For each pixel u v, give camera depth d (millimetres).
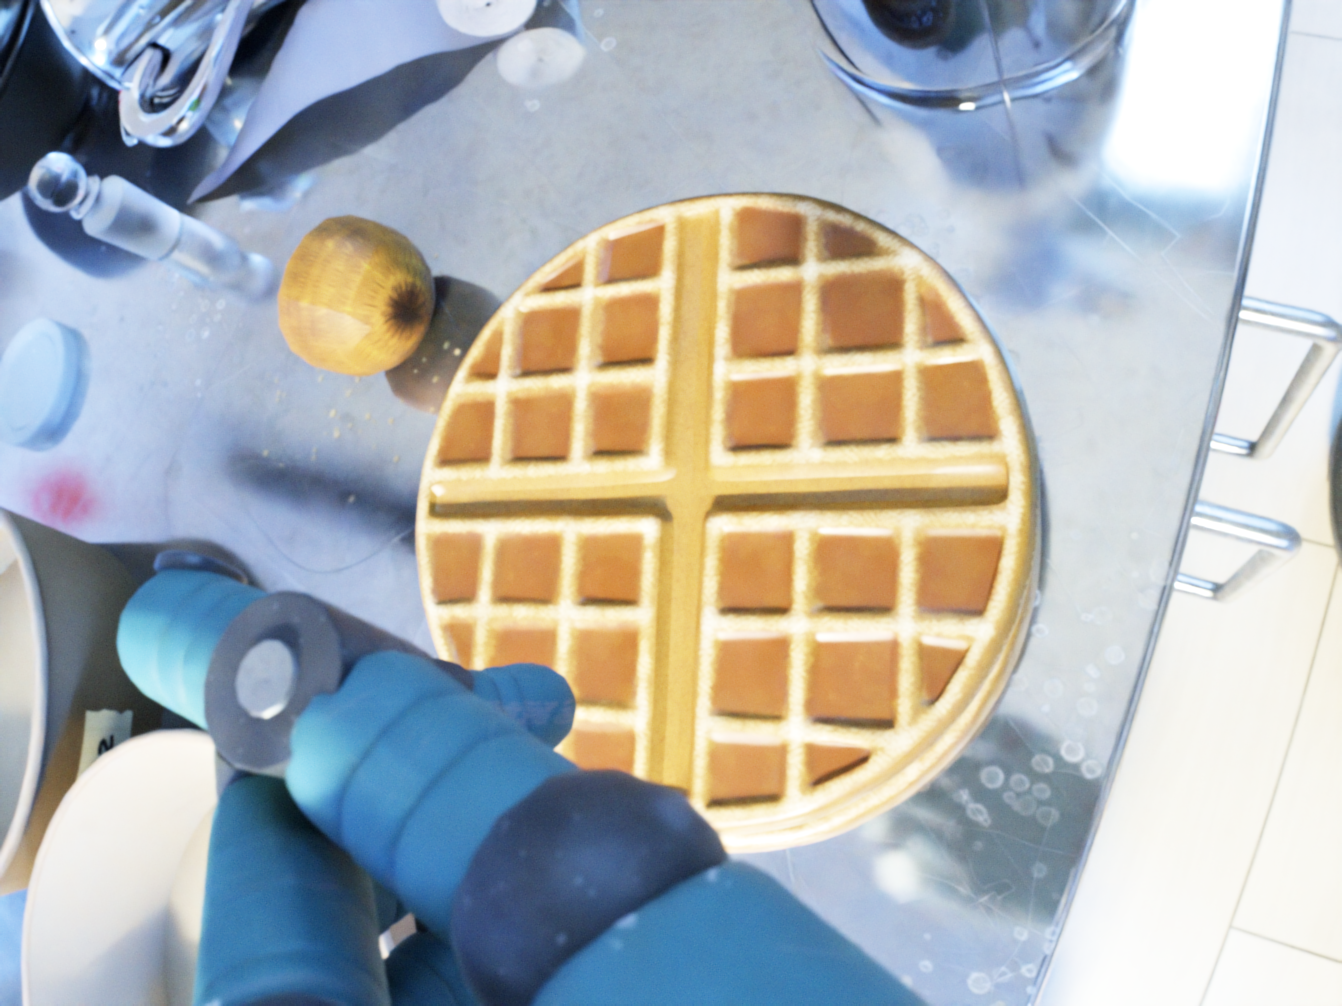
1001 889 243
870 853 258
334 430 362
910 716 223
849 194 295
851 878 259
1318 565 963
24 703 400
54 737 319
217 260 411
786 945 61
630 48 340
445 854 70
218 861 87
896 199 289
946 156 285
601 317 278
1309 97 1041
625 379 270
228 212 414
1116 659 242
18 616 413
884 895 254
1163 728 1000
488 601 274
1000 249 273
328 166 392
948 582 227
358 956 78
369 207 377
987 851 246
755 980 58
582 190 336
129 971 327
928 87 284
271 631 86
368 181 380
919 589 228
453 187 361
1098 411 255
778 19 317
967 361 234
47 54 427
